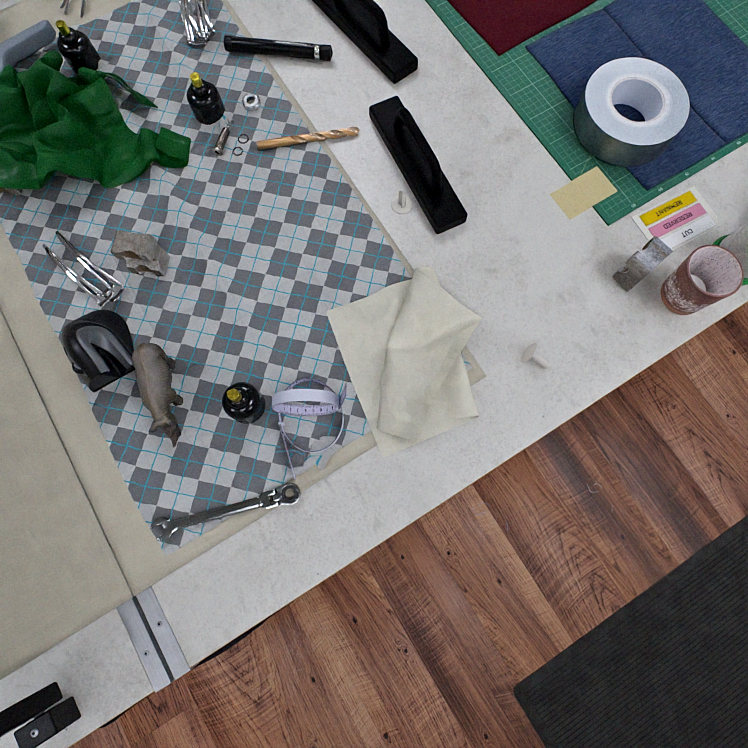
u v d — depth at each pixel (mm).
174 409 654
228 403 605
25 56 772
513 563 1484
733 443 1572
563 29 802
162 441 644
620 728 1379
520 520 1514
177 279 698
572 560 1487
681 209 729
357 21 782
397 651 1426
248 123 759
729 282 641
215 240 711
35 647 587
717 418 1591
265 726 1380
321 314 686
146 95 771
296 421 650
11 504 625
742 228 660
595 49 793
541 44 795
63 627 592
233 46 775
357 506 628
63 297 691
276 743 1370
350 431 648
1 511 623
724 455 1563
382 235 715
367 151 751
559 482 1541
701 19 808
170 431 614
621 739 1373
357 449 643
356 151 751
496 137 758
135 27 802
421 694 1400
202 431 647
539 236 718
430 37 803
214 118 749
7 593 601
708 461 1558
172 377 664
